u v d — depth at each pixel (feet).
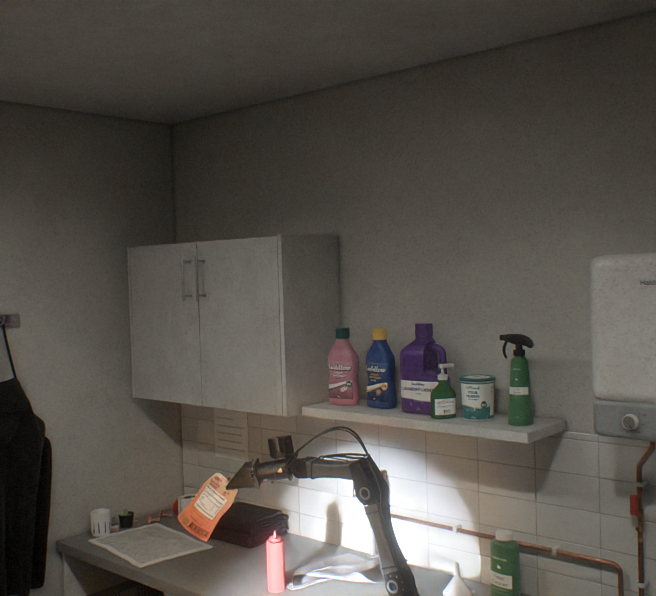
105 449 11.131
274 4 6.821
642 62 7.390
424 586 8.647
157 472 11.765
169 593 8.981
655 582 7.501
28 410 9.990
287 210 10.455
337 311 9.868
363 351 9.718
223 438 11.430
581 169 7.817
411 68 9.078
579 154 7.824
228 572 9.239
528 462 8.309
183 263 10.150
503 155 8.366
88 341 10.941
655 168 7.354
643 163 7.424
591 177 7.755
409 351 8.633
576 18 7.462
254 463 8.402
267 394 9.419
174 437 11.990
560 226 7.985
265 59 8.533
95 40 7.677
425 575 8.960
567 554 7.953
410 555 9.363
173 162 11.963
